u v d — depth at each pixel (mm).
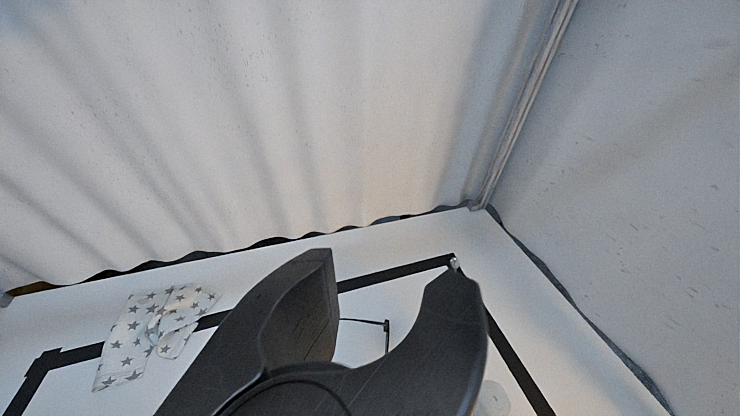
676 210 416
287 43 440
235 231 690
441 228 807
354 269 689
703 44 361
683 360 448
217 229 666
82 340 548
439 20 485
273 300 96
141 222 601
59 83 408
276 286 105
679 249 418
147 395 476
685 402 445
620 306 522
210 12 389
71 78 404
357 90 522
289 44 440
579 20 513
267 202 675
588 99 512
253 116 502
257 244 1690
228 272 679
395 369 70
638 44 427
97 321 579
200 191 581
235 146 553
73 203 536
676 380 461
